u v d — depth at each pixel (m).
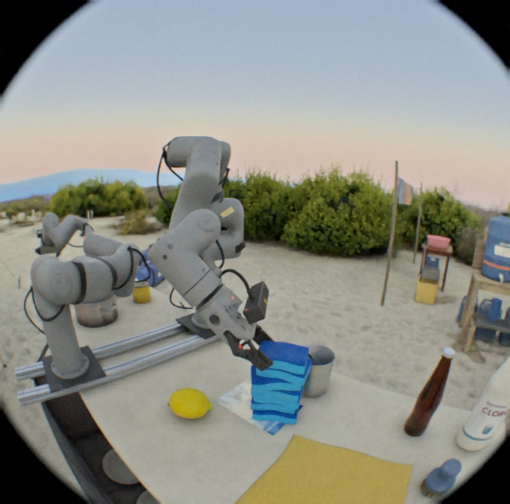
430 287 3.000
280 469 0.401
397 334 2.358
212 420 0.533
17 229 7.962
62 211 11.280
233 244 0.895
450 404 1.301
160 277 3.489
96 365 0.607
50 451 0.762
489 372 1.509
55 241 0.798
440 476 0.273
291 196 6.516
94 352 0.673
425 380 1.620
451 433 0.417
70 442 0.744
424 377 1.658
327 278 4.069
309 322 2.655
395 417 0.521
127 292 0.784
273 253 5.543
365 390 0.642
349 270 4.529
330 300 3.226
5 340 1.527
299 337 2.361
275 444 0.472
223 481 0.365
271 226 6.312
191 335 0.914
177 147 0.631
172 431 0.480
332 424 0.527
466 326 2.002
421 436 0.438
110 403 0.521
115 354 0.732
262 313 0.446
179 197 0.609
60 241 0.804
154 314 1.043
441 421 0.468
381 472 0.364
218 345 0.866
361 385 0.665
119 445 0.401
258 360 0.485
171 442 0.447
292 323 2.628
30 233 7.030
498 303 1.678
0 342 1.467
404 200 3.328
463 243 5.468
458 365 1.717
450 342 2.096
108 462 0.738
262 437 0.492
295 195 6.049
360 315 2.809
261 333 0.561
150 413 0.522
